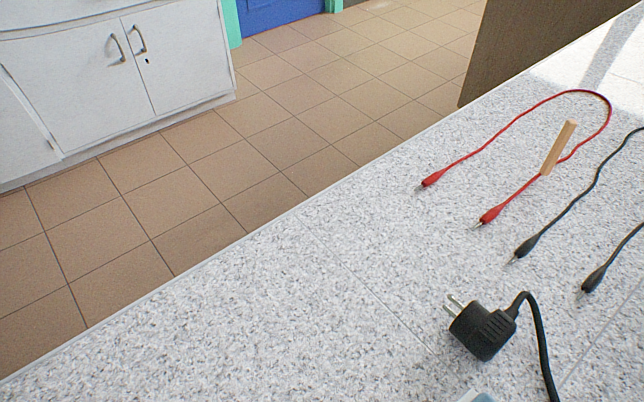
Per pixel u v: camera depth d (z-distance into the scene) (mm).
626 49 727
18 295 1349
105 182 1719
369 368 337
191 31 1755
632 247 425
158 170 1773
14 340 1247
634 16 817
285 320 365
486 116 585
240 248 419
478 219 450
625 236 435
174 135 1943
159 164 1800
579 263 411
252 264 406
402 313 371
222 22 1825
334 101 2161
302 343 351
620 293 388
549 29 1520
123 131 1815
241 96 2182
